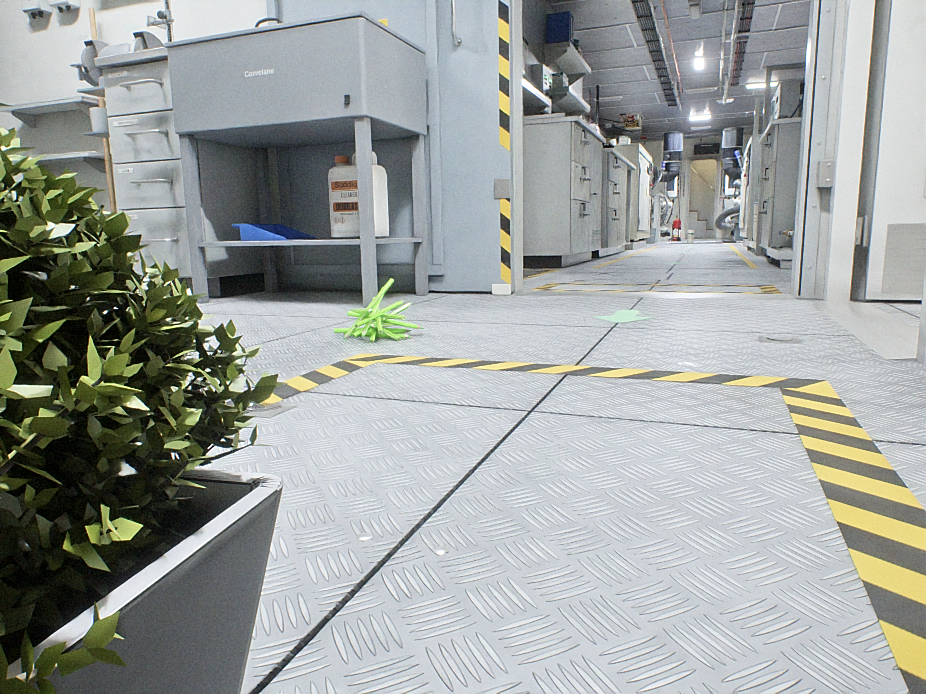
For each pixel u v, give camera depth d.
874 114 1.876
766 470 0.603
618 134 12.542
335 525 0.506
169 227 2.384
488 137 2.259
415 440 0.711
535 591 0.408
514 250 2.338
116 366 0.112
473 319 1.690
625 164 6.005
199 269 2.216
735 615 0.379
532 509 0.528
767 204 4.285
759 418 0.767
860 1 1.759
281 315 1.856
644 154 7.355
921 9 1.714
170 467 0.150
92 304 0.141
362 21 1.836
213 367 0.177
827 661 0.337
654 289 2.427
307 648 0.356
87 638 0.104
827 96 1.906
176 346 0.155
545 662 0.341
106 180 3.013
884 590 0.399
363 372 1.066
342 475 0.611
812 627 0.366
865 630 0.362
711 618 0.376
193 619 0.140
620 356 1.158
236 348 0.177
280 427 0.769
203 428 0.172
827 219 1.965
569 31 5.120
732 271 3.332
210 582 0.144
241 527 0.153
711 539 0.472
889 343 1.208
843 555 0.445
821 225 1.973
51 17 2.968
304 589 0.416
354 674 0.334
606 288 2.507
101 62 2.339
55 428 0.104
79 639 0.107
